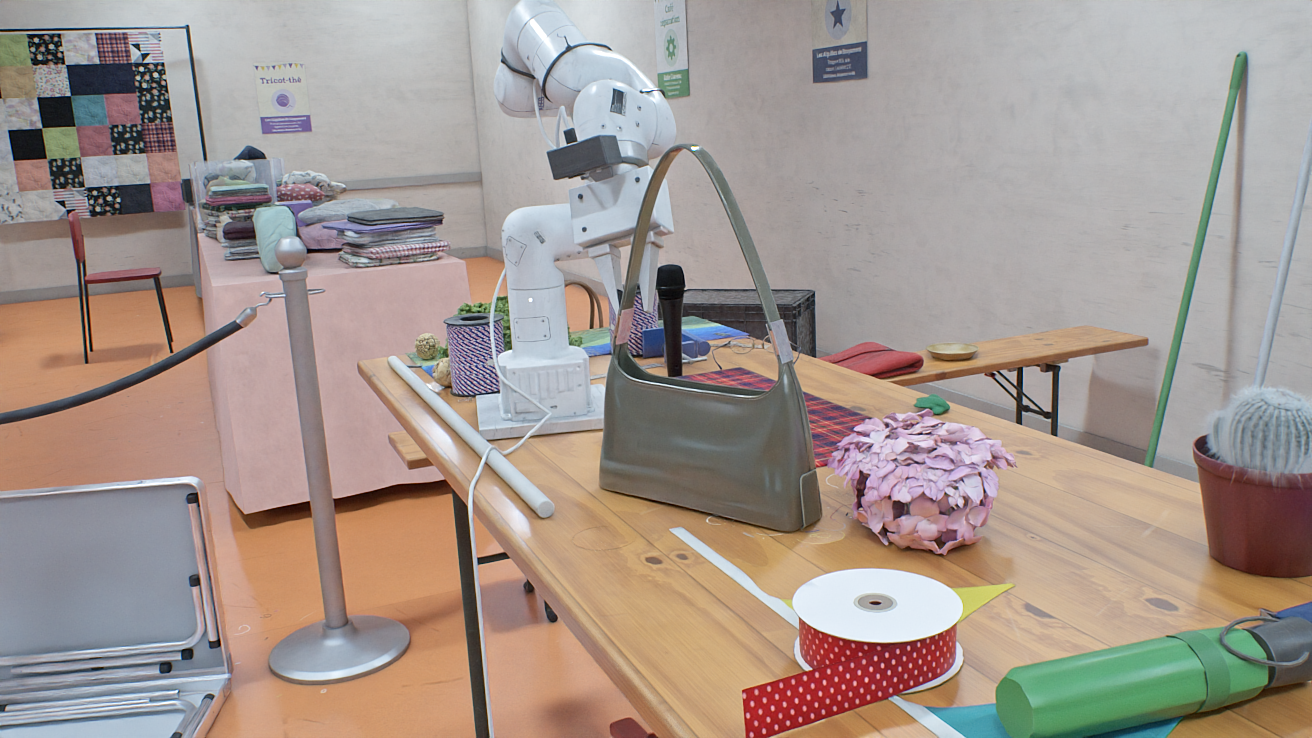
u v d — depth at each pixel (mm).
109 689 2349
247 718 2266
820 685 742
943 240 4133
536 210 1494
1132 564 970
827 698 746
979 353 3134
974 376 4073
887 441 1026
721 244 5856
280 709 2296
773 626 889
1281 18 2770
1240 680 714
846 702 753
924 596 833
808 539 1068
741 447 1107
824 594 846
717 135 5729
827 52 4675
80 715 2270
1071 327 3586
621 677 838
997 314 3910
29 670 2336
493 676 2388
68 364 6189
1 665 2325
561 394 1491
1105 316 3444
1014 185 3742
